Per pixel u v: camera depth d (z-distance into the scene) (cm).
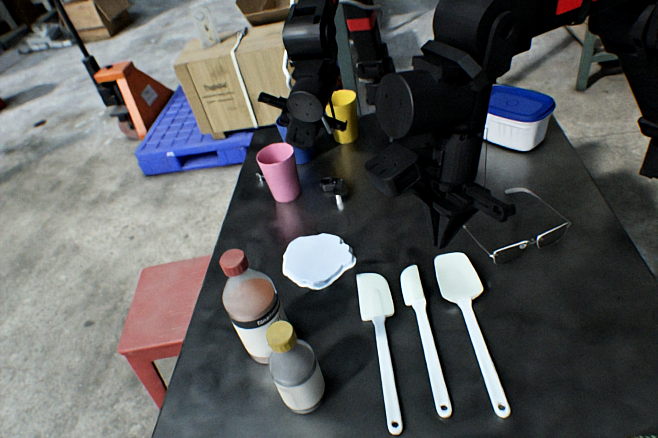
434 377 57.9
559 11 43.5
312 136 77.2
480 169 88.1
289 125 76.8
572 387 54.4
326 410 58.2
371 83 111.4
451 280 68.0
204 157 254.3
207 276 80.7
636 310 60.1
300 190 93.3
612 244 68.8
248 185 99.5
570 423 51.5
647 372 54.0
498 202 45.7
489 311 64.3
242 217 91.4
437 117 42.5
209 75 215.4
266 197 94.9
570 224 69.5
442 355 60.7
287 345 50.2
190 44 230.0
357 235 81.1
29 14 584.5
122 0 498.8
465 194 49.2
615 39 54.4
